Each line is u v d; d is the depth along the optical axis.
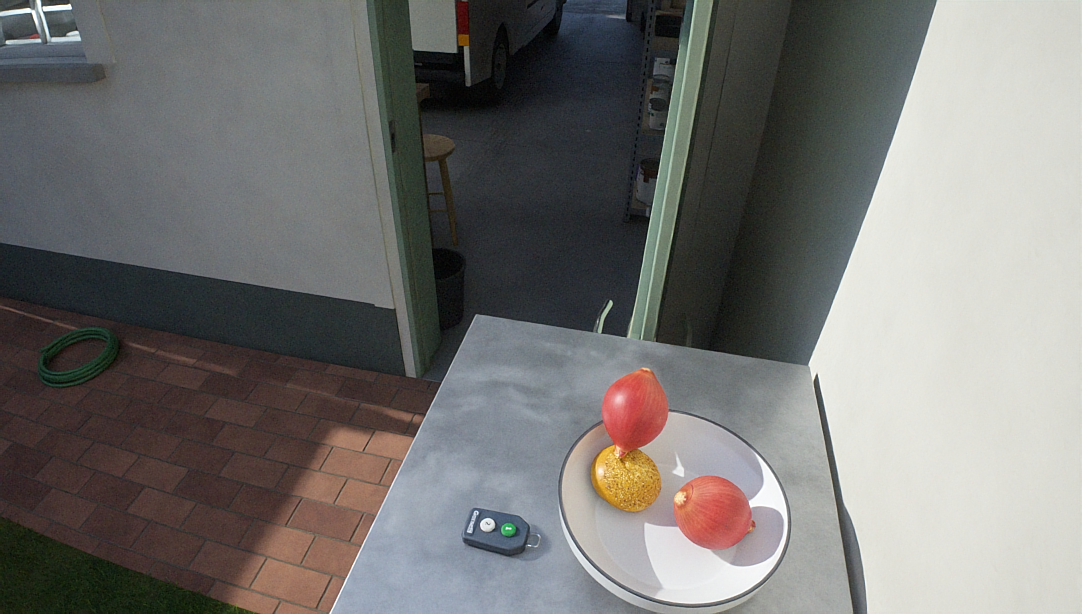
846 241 0.777
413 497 0.637
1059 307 0.340
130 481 1.937
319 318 2.296
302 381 2.357
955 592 0.400
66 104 1.953
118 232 2.276
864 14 0.798
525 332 0.863
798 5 1.259
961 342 0.456
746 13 1.365
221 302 2.368
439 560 0.580
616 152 4.283
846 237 0.779
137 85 1.848
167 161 2.010
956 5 0.518
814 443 0.709
